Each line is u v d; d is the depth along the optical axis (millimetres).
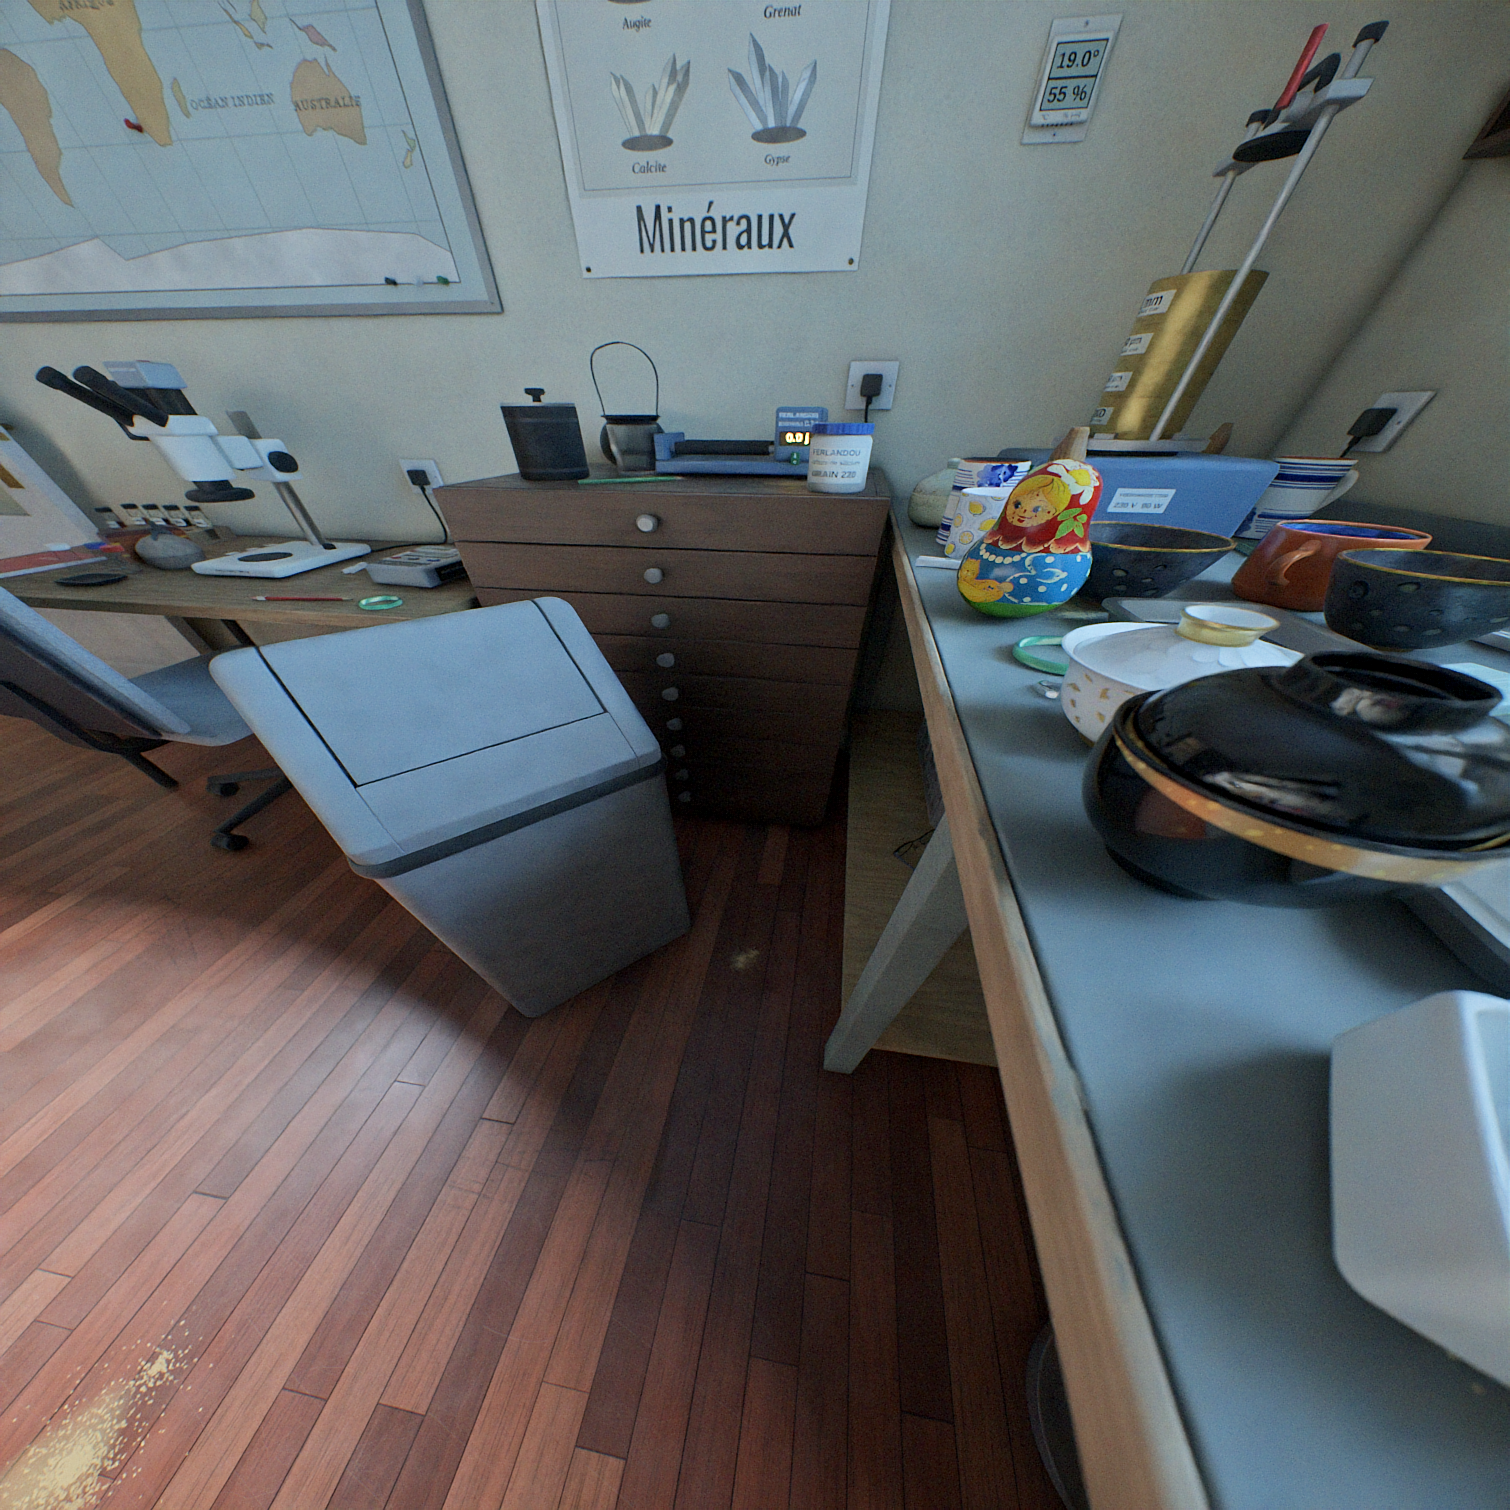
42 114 836
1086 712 240
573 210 834
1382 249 745
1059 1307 113
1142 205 747
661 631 888
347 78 761
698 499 713
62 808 1402
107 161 867
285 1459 532
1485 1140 90
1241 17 627
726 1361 588
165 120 821
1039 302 837
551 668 599
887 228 800
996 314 855
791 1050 876
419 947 1042
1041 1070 136
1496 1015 111
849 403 969
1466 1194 86
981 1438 545
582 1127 781
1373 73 642
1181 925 173
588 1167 739
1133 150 712
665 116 747
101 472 1316
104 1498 513
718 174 781
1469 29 612
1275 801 127
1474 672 324
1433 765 115
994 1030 167
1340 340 820
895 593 1181
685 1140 767
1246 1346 95
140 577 1031
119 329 1063
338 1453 536
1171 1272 103
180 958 1019
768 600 815
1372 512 725
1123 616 377
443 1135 771
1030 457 636
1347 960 162
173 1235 677
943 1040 706
